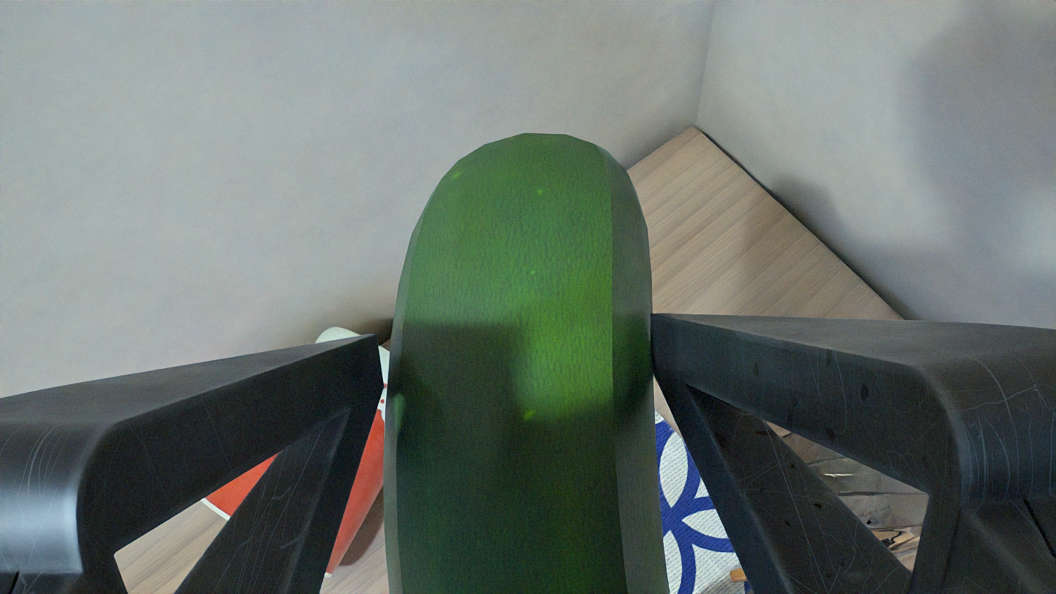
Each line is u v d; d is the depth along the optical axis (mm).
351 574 437
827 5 390
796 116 473
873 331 75
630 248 126
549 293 114
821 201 507
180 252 339
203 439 67
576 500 103
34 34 225
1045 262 365
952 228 412
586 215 122
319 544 95
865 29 378
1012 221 369
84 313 326
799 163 502
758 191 521
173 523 459
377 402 124
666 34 463
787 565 83
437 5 329
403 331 121
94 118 261
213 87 286
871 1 363
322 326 461
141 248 322
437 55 353
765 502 91
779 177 533
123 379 76
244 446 75
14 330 306
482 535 101
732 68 500
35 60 231
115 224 303
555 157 127
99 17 236
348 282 444
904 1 345
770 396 81
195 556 449
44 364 332
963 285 432
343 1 296
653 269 503
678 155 540
